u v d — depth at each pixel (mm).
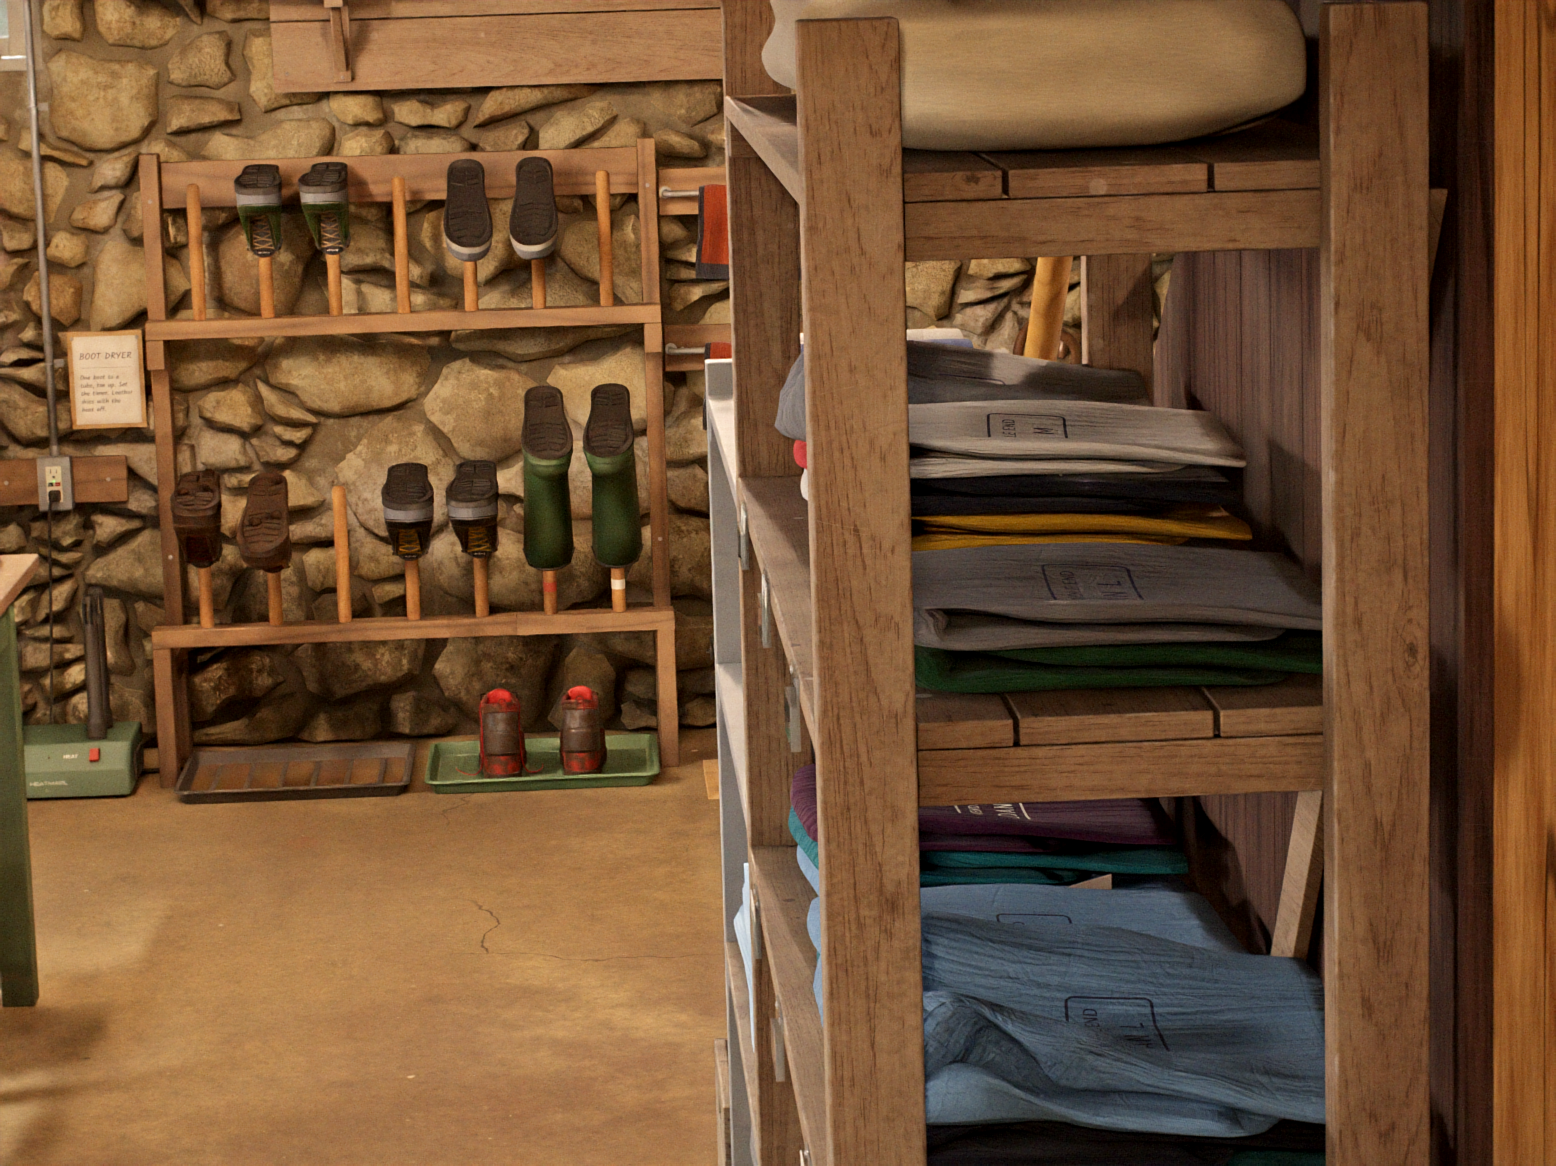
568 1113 5903
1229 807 3478
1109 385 3598
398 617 8248
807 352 2470
